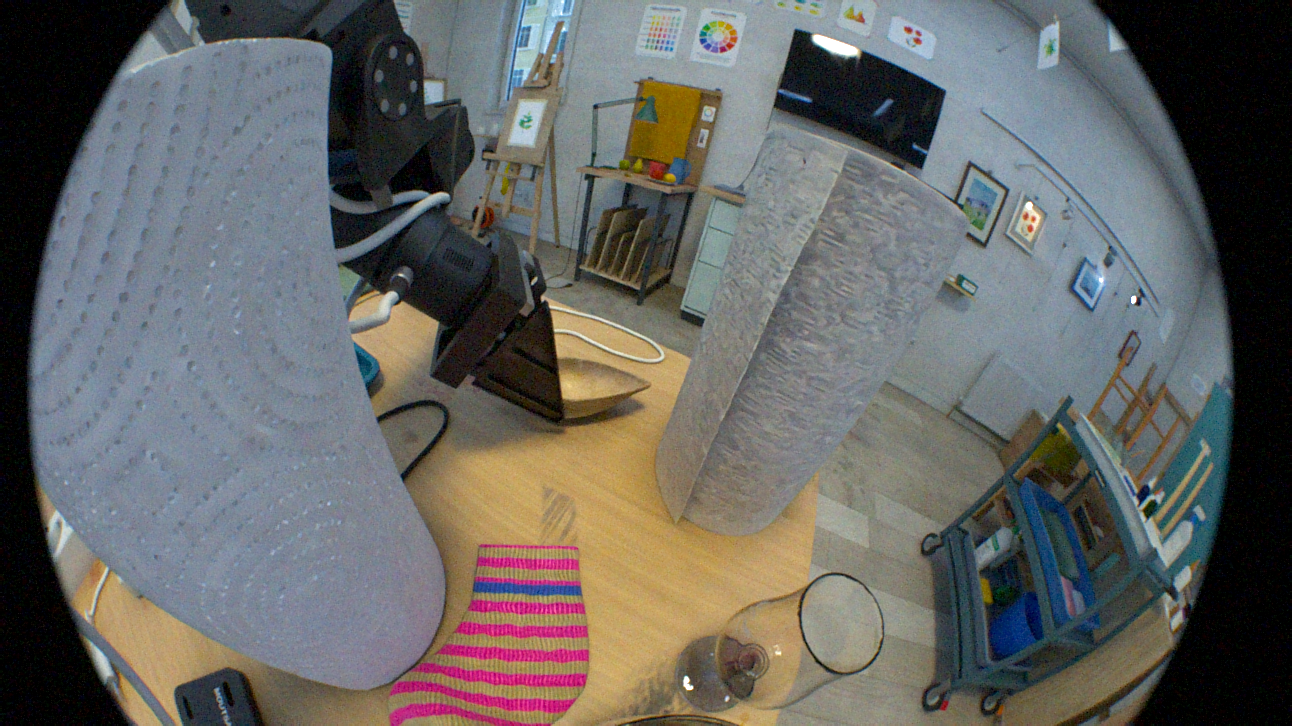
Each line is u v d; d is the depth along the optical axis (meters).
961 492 1.391
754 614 0.110
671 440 0.232
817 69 1.306
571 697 0.132
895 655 0.736
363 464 0.085
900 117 1.237
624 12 1.553
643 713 0.133
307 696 0.086
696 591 0.194
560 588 0.178
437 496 0.207
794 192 0.113
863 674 0.697
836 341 0.131
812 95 1.412
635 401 0.320
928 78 1.051
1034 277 1.249
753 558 0.218
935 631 0.789
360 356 0.267
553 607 0.169
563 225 2.694
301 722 0.073
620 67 1.819
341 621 0.072
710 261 1.825
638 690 0.143
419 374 0.288
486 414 0.271
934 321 1.801
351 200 0.116
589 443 0.271
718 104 1.701
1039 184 0.951
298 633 0.057
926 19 0.801
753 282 0.141
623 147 2.155
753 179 0.144
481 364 0.207
